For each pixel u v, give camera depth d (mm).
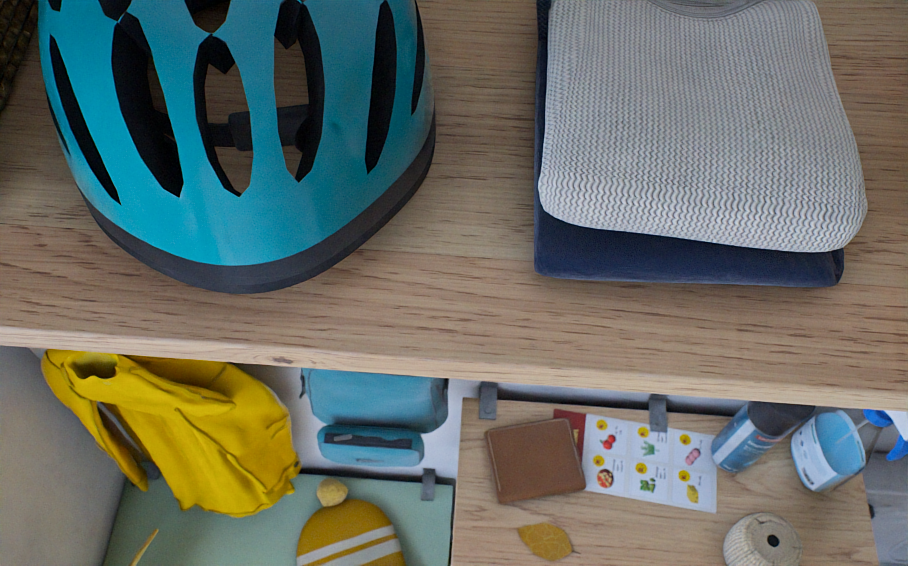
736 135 347
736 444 951
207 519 1376
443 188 406
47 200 398
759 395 367
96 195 342
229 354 369
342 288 377
